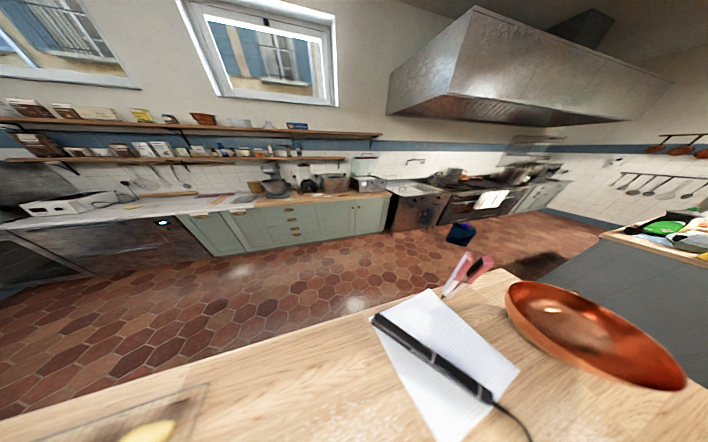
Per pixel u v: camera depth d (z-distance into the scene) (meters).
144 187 1.501
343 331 0.447
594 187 2.606
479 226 2.598
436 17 1.406
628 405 0.323
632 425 0.299
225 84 1.371
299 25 1.287
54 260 1.239
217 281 1.474
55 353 0.950
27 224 1.027
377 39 1.383
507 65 1.054
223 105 1.358
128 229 1.247
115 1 0.944
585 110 1.530
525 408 0.317
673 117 1.969
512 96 1.210
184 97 1.264
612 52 1.903
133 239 1.306
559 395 0.335
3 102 1.044
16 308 1.208
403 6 1.305
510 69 1.077
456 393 0.335
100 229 1.190
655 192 2.157
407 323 0.469
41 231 1.068
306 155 1.812
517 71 1.100
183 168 1.550
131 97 1.186
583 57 1.180
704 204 1.903
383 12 1.293
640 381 0.309
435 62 1.083
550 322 0.464
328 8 1.197
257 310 1.216
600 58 1.228
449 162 2.519
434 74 1.108
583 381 0.356
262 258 1.788
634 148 2.233
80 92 1.107
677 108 1.939
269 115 1.492
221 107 1.362
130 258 1.400
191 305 1.249
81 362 0.912
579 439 0.284
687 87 1.870
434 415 0.307
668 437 0.287
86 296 1.311
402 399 0.327
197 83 1.238
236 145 1.559
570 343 0.415
